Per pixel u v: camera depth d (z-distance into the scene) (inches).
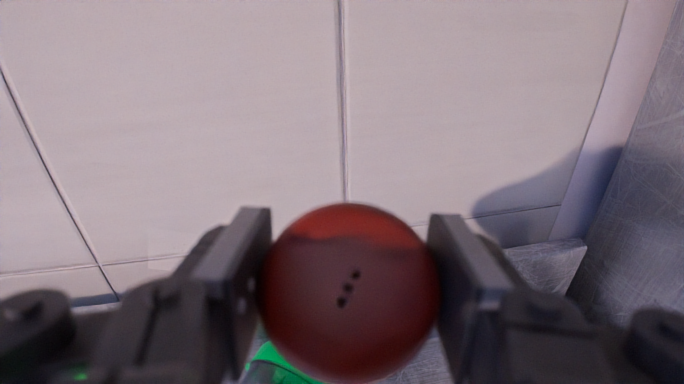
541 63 10.08
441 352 13.30
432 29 9.10
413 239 3.21
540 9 9.18
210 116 9.45
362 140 10.59
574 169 12.59
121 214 10.64
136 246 11.39
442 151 11.25
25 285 11.55
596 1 9.25
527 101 10.72
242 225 3.24
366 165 11.09
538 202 13.21
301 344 2.94
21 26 7.39
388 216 3.29
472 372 2.55
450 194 12.27
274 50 8.79
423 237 13.21
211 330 2.26
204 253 3.09
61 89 8.36
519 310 2.14
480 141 11.26
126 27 7.90
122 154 9.60
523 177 12.39
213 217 11.25
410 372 12.75
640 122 10.95
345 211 3.27
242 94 9.27
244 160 10.33
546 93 10.66
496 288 2.44
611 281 12.88
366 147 10.74
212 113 9.41
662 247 10.61
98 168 9.69
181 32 8.19
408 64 9.53
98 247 11.17
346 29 8.78
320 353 2.91
